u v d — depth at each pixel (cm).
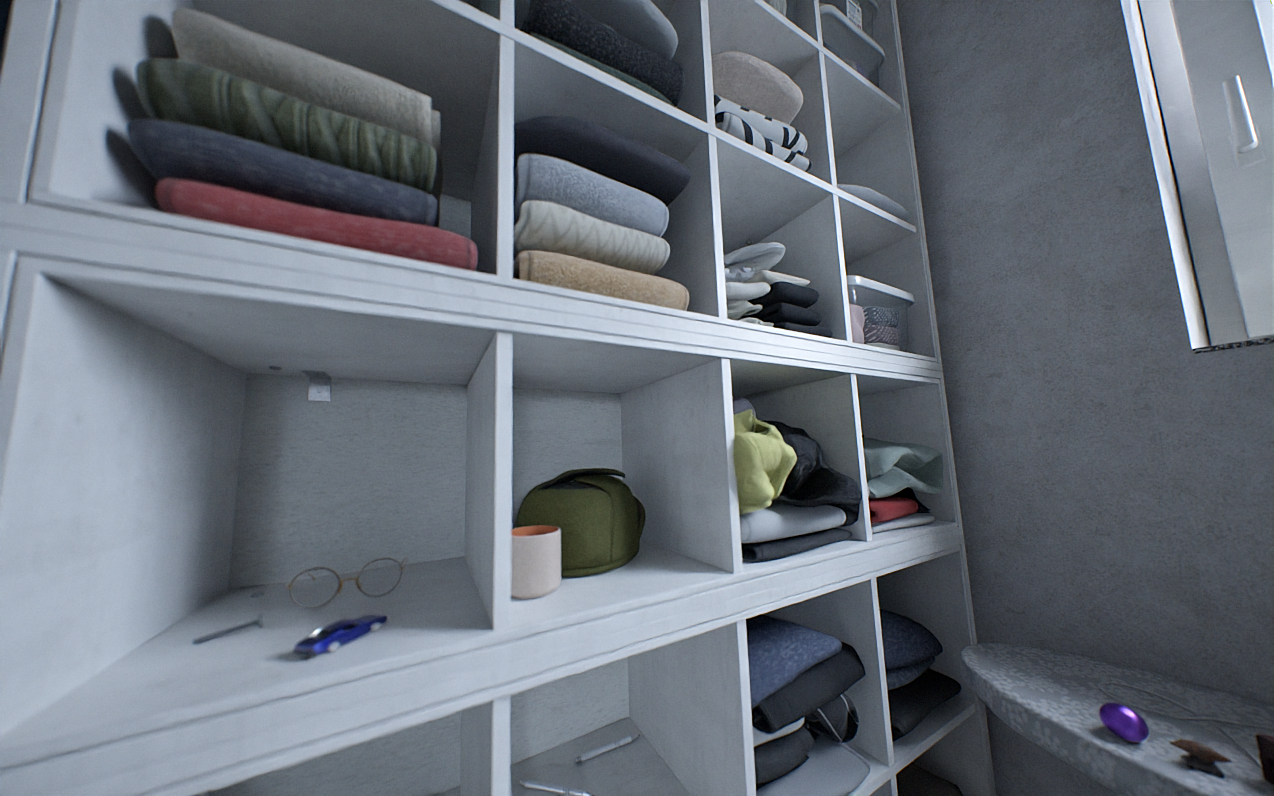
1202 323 78.6
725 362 61.2
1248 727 54.3
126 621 37.7
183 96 35.1
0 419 26.7
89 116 32.0
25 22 29.3
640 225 60.3
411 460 70.3
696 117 68.6
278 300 34.7
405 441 70.2
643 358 59.6
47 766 26.0
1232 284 77.2
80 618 32.6
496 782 39.2
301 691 32.4
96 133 32.7
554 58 52.4
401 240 40.9
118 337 35.7
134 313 36.3
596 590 51.9
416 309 40.4
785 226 92.7
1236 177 74.0
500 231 46.1
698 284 66.7
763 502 59.7
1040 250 84.9
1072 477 79.8
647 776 68.7
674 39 65.8
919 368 89.5
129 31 35.8
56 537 30.3
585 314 49.4
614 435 90.8
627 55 60.5
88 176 32.1
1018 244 88.1
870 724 72.1
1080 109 80.2
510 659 40.5
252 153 36.4
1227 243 75.5
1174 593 68.5
